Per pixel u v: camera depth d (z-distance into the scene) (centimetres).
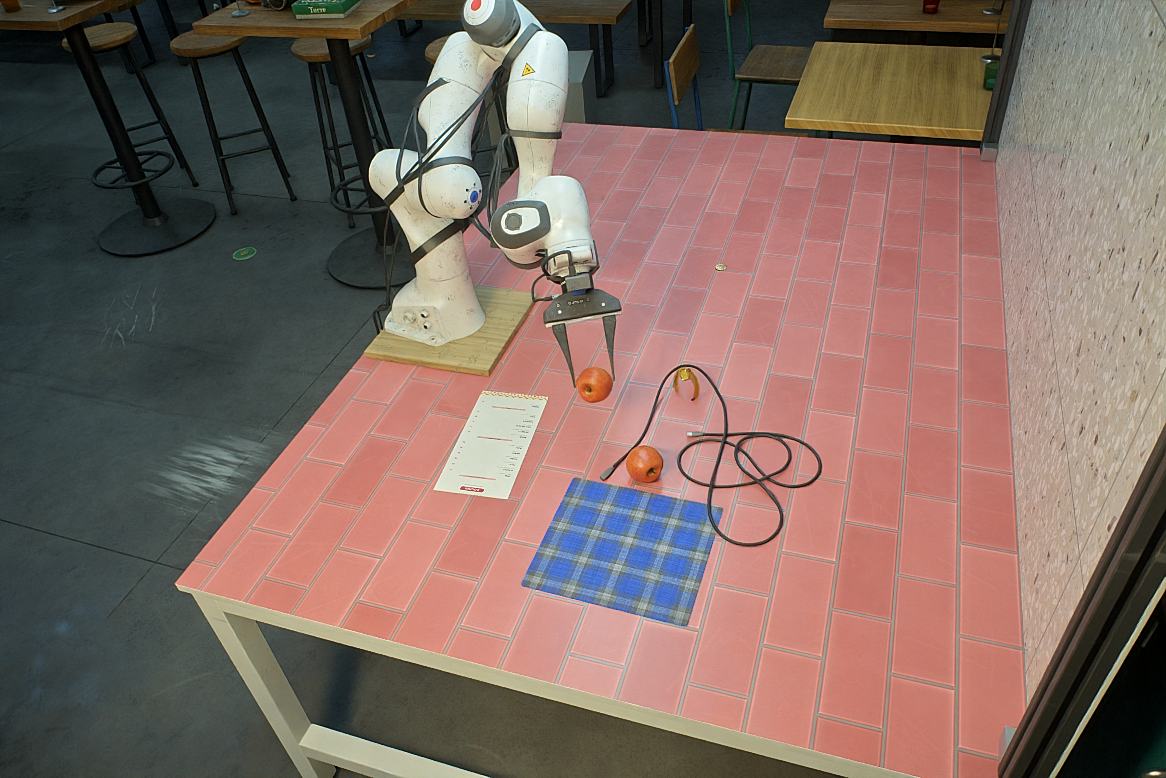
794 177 234.9
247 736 202.2
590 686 122.6
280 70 563.8
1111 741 120.6
